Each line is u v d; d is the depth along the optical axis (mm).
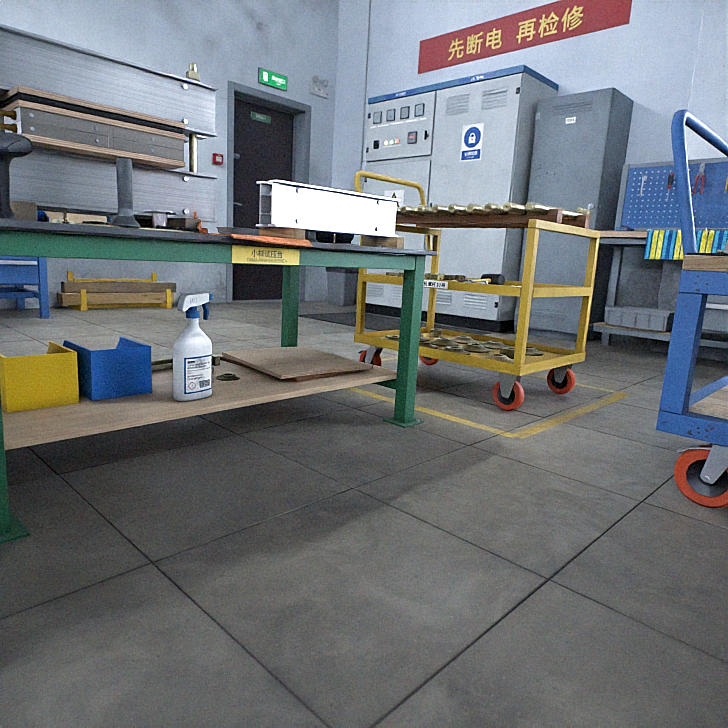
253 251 1305
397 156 4941
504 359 2147
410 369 1816
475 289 2077
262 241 1265
